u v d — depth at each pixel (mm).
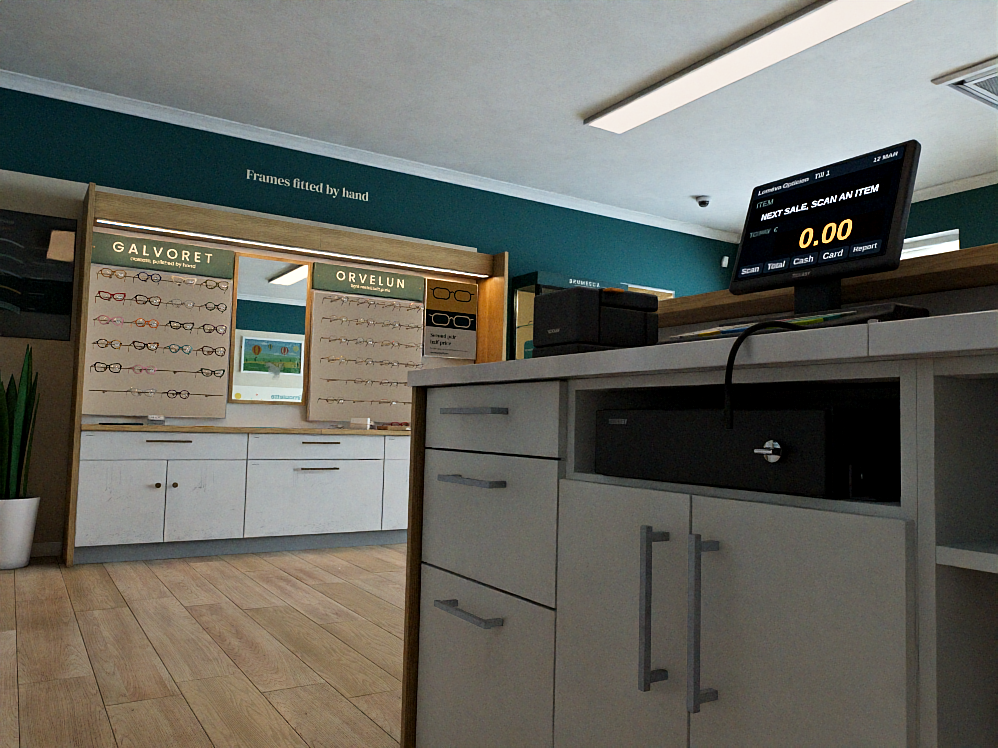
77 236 4539
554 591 1294
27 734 1950
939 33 3667
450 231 5876
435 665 1627
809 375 924
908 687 789
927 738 785
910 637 795
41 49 4060
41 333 4420
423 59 4062
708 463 1024
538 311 1478
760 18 3574
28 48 4053
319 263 5256
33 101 4447
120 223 4441
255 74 4290
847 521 852
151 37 3901
